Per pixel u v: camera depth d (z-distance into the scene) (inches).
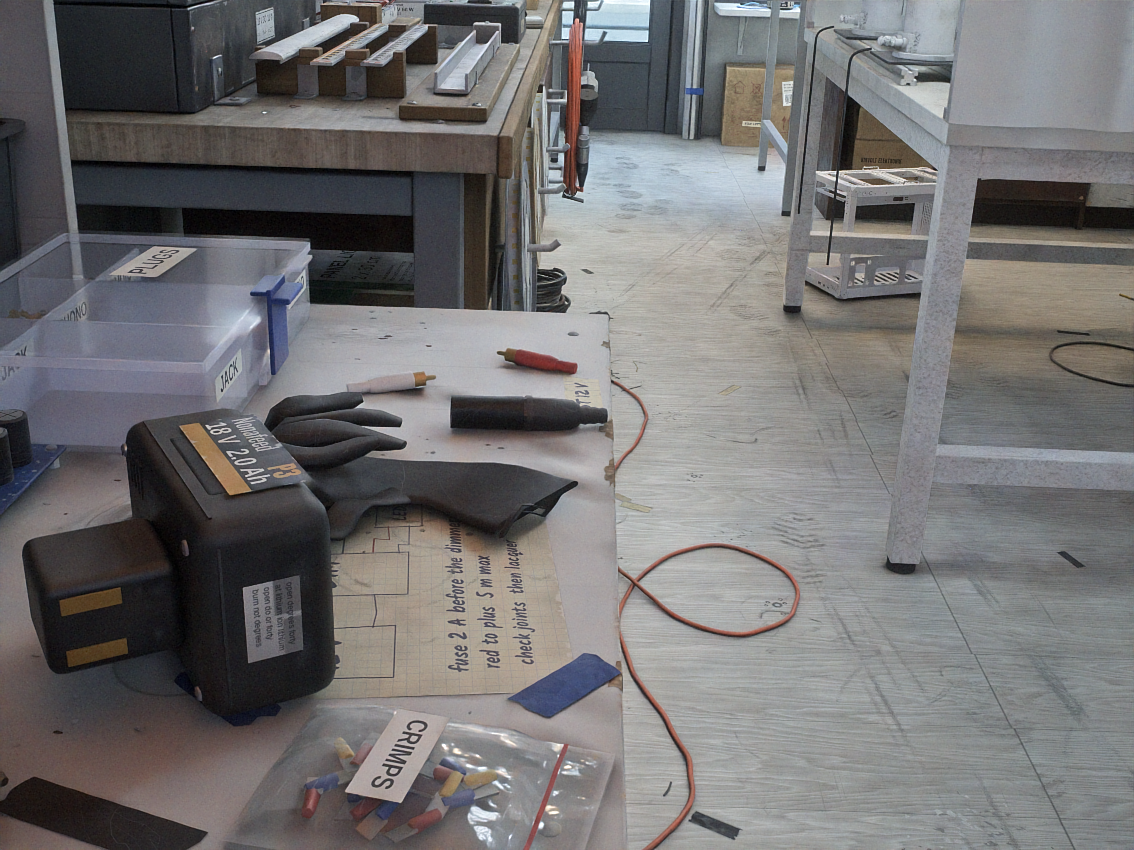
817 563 88.34
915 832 62.80
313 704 18.64
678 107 248.51
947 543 91.74
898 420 113.58
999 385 122.85
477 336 34.45
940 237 78.50
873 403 117.29
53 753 17.38
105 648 17.45
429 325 35.20
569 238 170.69
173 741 17.72
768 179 211.86
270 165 41.21
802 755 68.26
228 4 45.96
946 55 93.44
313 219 83.30
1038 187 182.33
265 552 17.21
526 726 18.31
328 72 47.00
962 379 124.10
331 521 23.01
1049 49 73.40
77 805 16.38
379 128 41.14
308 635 18.00
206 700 17.76
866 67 100.64
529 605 21.43
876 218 186.90
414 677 19.35
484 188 45.30
